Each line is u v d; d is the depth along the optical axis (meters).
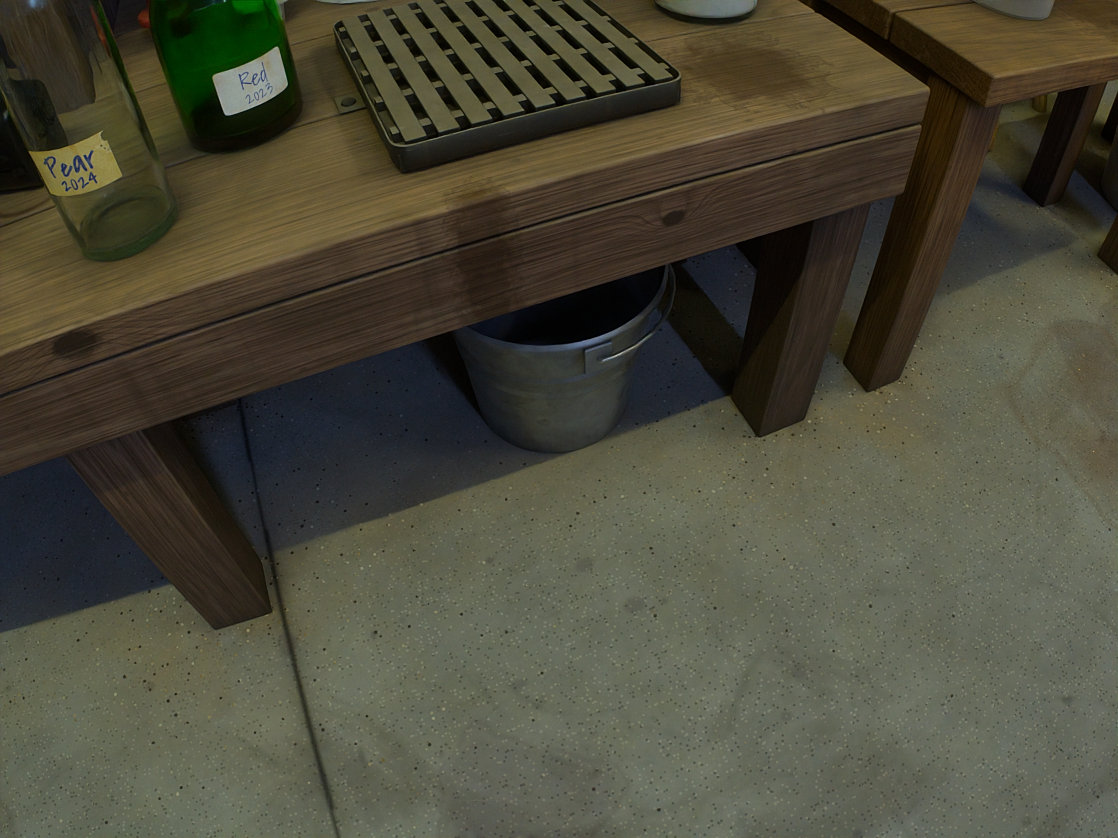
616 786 0.570
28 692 0.642
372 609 0.694
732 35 0.551
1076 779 0.508
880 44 0.633
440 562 0.722
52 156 0.367
